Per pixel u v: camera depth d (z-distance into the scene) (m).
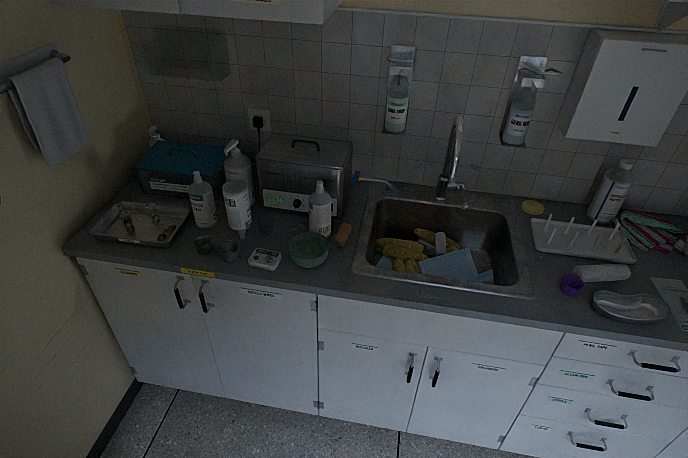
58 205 1.342
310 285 1.240
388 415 1.666
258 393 1.742
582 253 1.351
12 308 1.225
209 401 1.899
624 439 1.483
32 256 1.270
